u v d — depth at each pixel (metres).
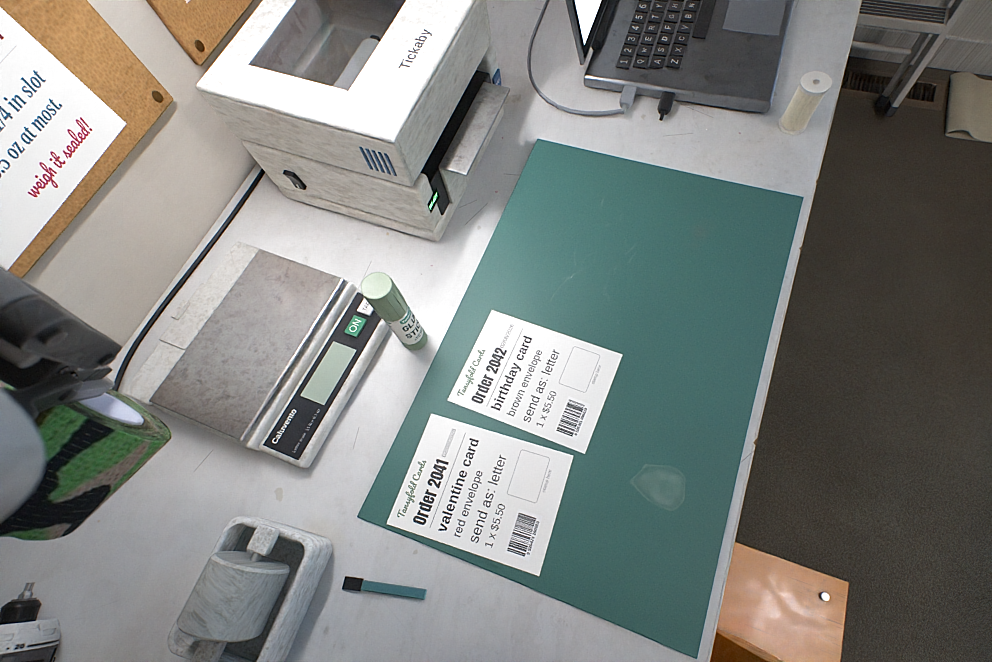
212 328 0.406
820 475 1.081
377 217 0.455
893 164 1.369
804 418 1.129
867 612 0.981
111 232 0.406
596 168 0.479
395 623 0.344
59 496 0.166
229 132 0.477
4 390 0.130
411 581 0.353
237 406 0.379
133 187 0.411
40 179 0.347
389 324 0.372
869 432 1.108
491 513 0.365
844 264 1.268
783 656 0.952
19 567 0.377
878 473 1.075
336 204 0.463
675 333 0.409
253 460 0.395
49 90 0.338
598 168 0.479
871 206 1.325
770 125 0.485
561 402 0.393
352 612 0.349
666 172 0.471
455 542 0.359
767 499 1.070
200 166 0.459
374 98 0.359
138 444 0.178
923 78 1.465
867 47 1.348
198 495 0.388
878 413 1.123
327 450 0.394
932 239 1.276
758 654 0.719
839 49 0.514
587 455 0.376
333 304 0.416
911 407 1.123
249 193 0.495
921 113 1.425
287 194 0.480
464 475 0.377
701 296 0.420
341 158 0.388
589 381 0.398
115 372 0.433
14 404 0.056
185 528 0.379
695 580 0.339
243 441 0.376
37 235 0.355
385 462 0.385
